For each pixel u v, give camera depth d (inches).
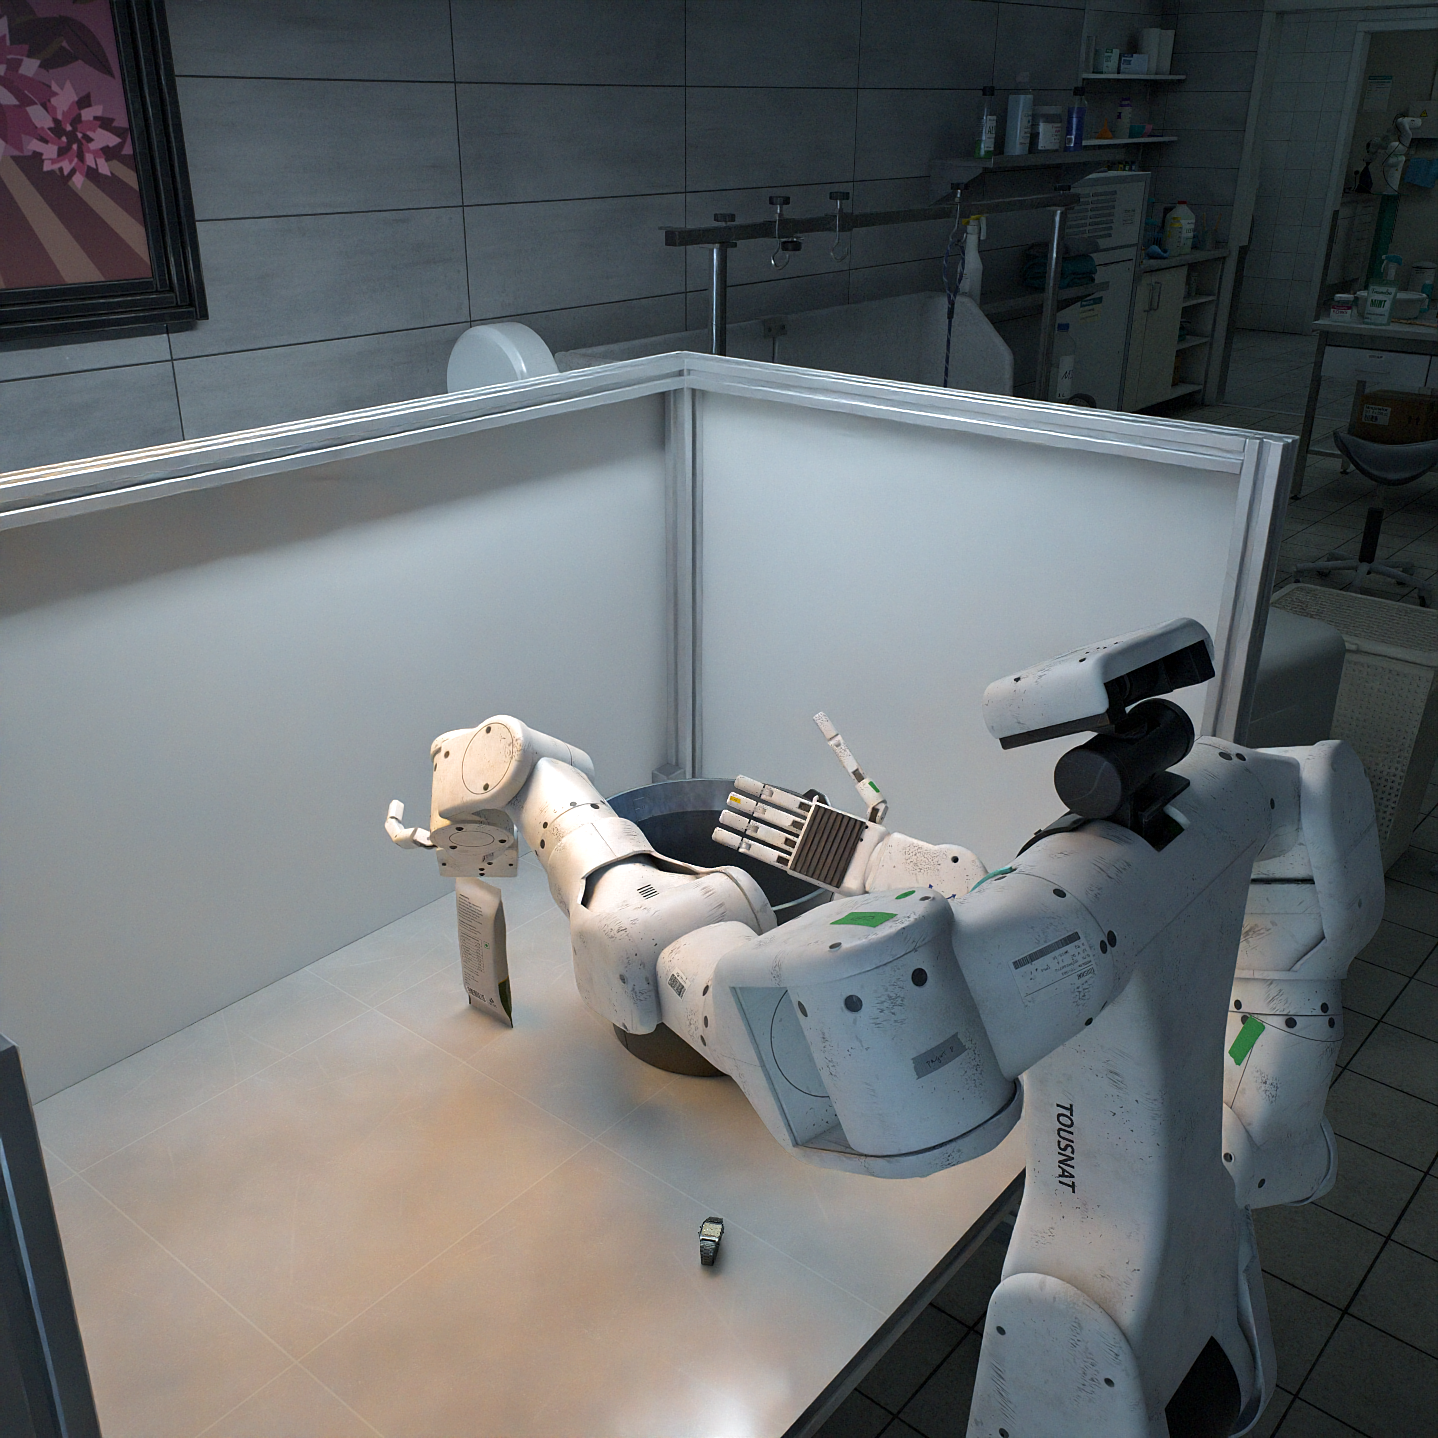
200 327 88.68
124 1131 59.13
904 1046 30.45
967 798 76.81
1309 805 40.78
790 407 76.41
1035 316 166.67
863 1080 30.85
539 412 70.61
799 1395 47.31
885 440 73.21
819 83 126.78
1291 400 349.87
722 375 77.14
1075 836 35.24
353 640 67.28
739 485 80.30
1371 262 508.51
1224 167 326.79
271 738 65.11
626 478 79.14
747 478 79.78
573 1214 54.79
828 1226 54.30
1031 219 160.22
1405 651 124.59
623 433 78.01
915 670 76.42
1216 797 38.01
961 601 73.24
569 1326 49.87
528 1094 61.32
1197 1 320.38
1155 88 331.59
